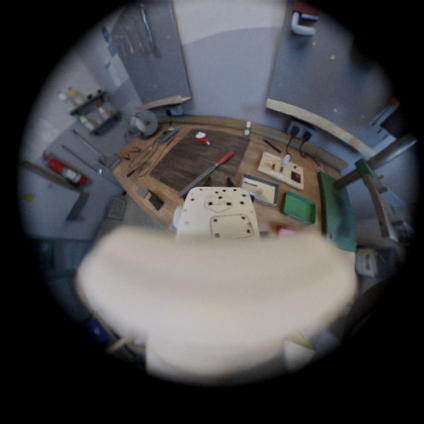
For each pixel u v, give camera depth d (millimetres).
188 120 635
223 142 477
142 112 429
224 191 140
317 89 172
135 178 402
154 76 347
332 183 284
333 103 169
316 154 392
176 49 204
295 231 236
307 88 191
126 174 426
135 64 264
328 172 350
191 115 584
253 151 436
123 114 854
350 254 143
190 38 168
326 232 197
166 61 261
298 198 287
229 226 84
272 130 443
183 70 302
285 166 355
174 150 474
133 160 485
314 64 113
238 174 371
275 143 469
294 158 406
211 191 139
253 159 409
